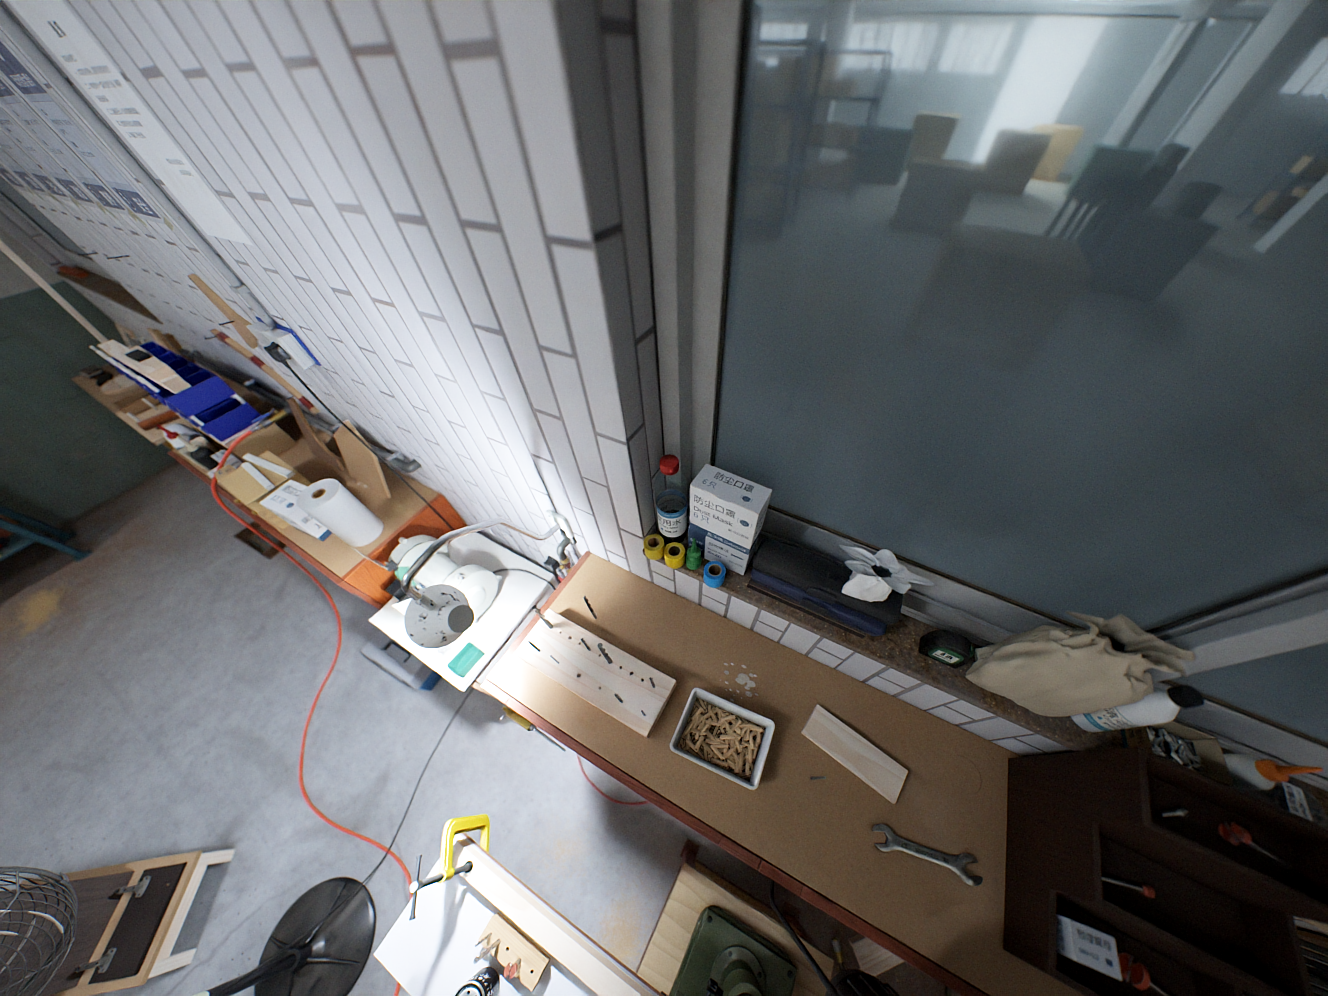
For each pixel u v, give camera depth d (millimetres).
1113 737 561
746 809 640
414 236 443
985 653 598
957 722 709
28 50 504
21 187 1097
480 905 849
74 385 2236
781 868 589
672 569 809
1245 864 430
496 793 1527
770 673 785
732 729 703
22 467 2169
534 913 817
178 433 1354
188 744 1604
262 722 1670
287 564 2207
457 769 1577
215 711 1693
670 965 963
